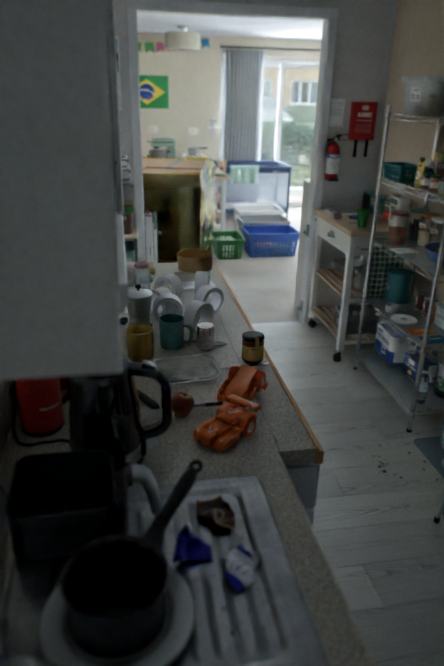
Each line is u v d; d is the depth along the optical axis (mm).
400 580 2106
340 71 3692
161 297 1963
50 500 1111
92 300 706
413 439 2965
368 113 3785
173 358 1753
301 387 3459
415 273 3489
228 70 7653
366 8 3568
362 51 3667
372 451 2859
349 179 3993
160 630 867
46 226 660
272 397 1544
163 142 7124
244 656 841
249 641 864
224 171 6926
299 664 825
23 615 891
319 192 3977
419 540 2297
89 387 1120
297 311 4646
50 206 652
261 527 1081
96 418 1136
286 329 4292
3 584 944
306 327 4336
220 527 1088
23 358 720
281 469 1251
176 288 2159
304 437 1369
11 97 601
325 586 958
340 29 3591
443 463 2712
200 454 1296
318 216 3954
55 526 965
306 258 4212
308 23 5898
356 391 3427
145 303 1827
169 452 1301
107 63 1387
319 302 4339
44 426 1333
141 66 7513
